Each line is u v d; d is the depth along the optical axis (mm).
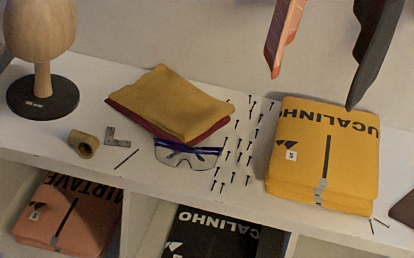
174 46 1809
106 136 1647
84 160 1585
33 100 1691
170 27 1777
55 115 1669
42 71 1657
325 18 1666
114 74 1834
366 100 1778
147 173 1578
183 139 1639
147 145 1646
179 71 1853
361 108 1795
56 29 1529
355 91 1153
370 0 1216
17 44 1523
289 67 1770
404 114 1778
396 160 1710
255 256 1910
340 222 1535
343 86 1768
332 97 1795
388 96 1756
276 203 1555
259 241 1961
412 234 1534
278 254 1935
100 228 1869
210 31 1758
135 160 1604
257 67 1791
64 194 1940
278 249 1948
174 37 1792
